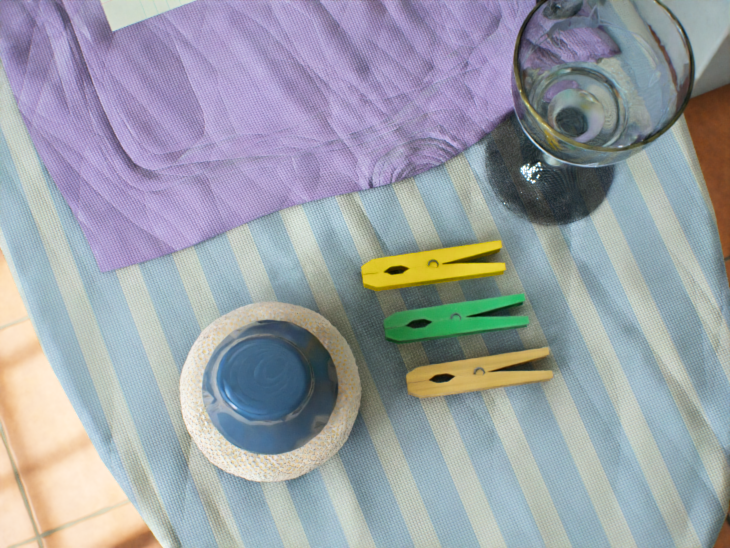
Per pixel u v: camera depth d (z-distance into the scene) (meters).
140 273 0.675
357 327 0.669
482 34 0.705
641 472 0.653
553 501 0.650
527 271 0.676
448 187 0.686
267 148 0.689
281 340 0.606
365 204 0.684
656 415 0.659
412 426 0.658
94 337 0.668
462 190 0.686
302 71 0.700
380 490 0.651
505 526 0.647
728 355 0.667
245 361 0.590
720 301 0.673
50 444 1.531
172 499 0.649
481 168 0.689
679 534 0.646
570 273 0.676
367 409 0.660
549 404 0.660
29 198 0.684
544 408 0.660
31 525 1.509
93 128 0.692
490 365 0.655
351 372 0.634
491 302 0.663
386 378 0.663
